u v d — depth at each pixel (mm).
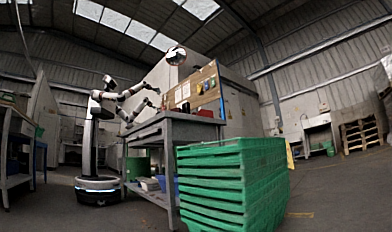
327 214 570
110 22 5646
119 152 3994
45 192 1021
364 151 1779
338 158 2160
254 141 589
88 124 1448
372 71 2453
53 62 5014
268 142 686
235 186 488
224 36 6637
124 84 7461
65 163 4535
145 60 8402
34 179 954
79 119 5452
